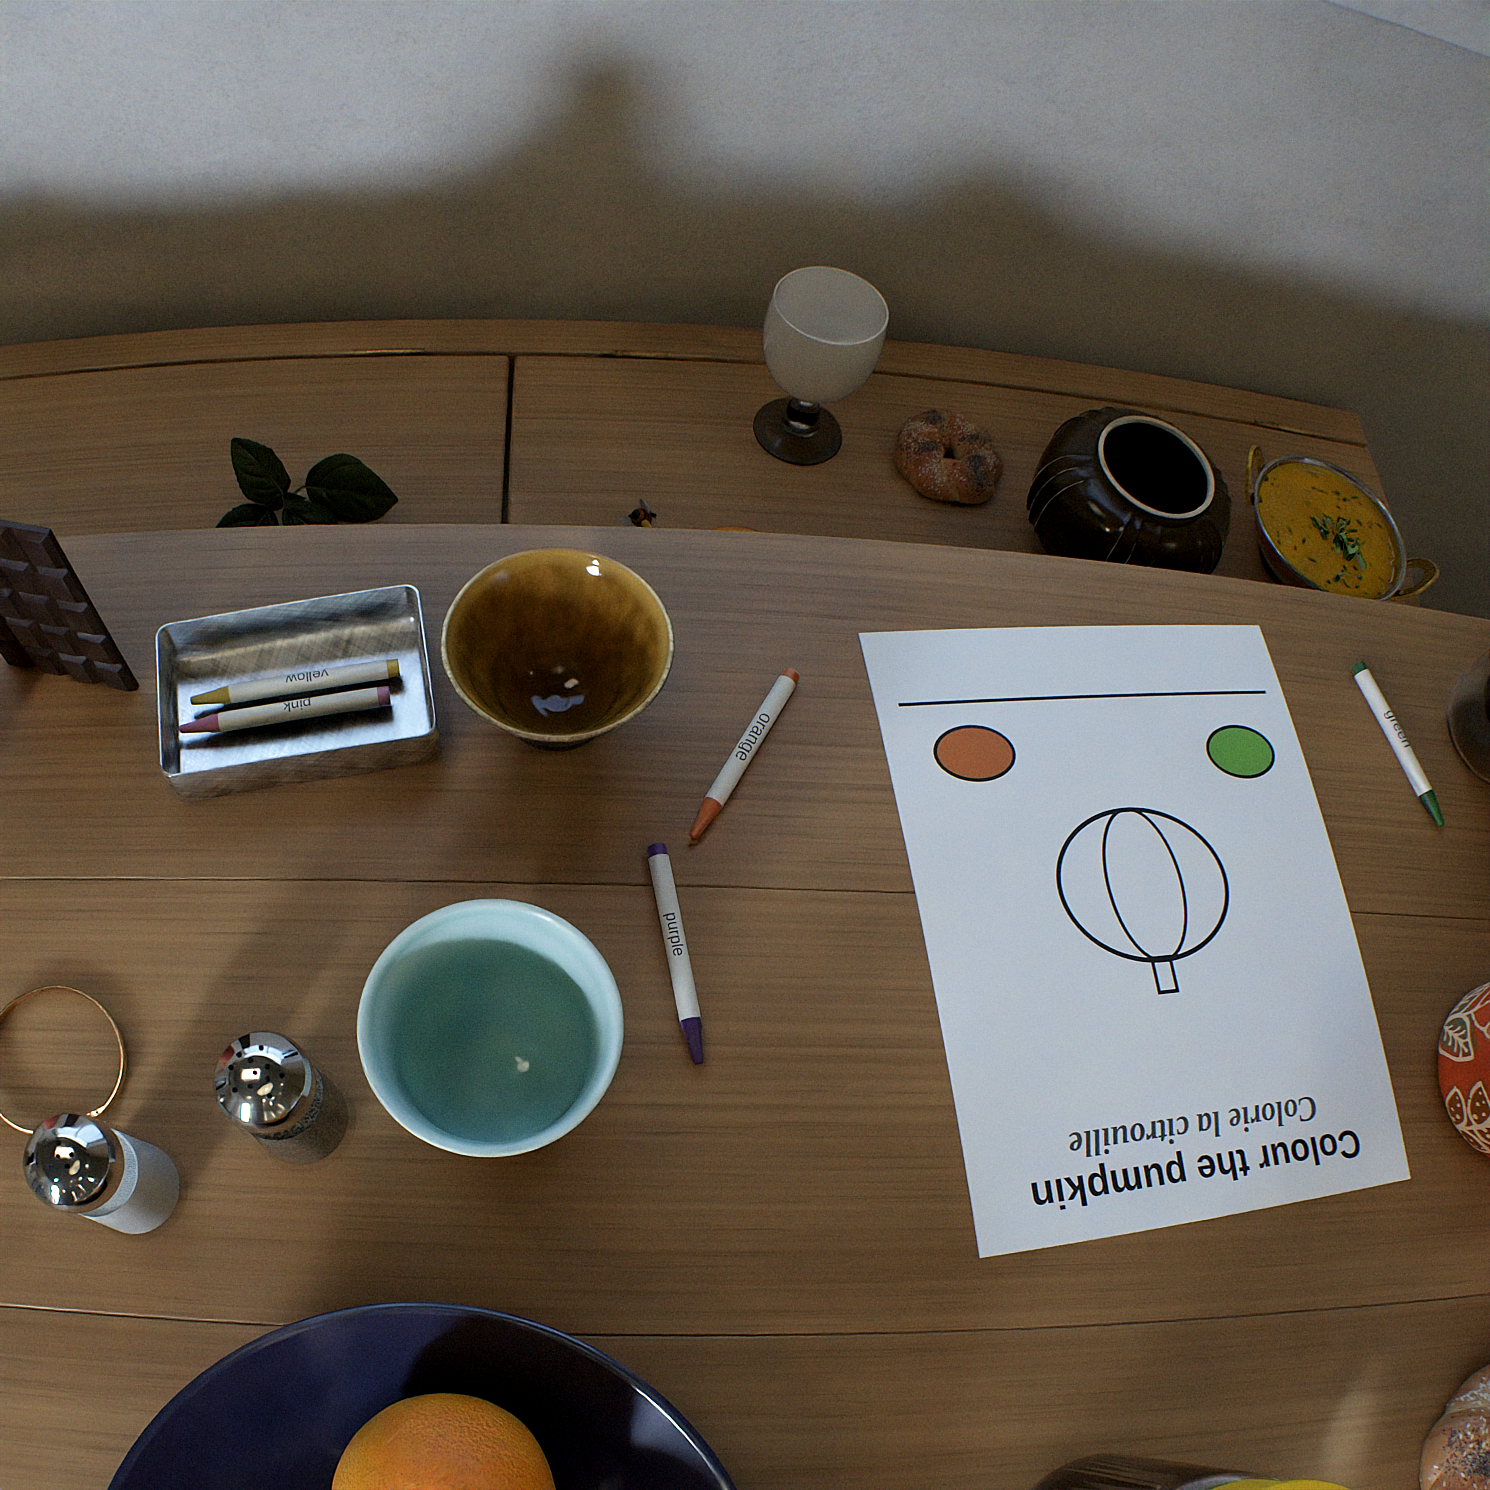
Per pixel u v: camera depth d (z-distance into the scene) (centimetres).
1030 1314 46.4
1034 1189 47.6
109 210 85.4
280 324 96.9
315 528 55.8
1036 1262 46.9
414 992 44.9
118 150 79.6
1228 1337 46.0
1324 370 95.0
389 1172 47.8
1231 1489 33.1
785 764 52.6
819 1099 48.7
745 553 55.6
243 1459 42.2
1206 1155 48.0
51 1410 45.1
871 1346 46.1
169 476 92.3
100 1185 39.5
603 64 73.7
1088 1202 47.5
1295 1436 44.8
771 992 49.9
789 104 76.3
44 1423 44.9
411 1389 43.0
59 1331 45.9
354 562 55.3
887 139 78.5
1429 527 114.2
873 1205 47.6
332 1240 47.1
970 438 90.8
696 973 50.1
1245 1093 48.7
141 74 72.9
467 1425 38.5
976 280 91.6
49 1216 47.2
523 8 69.2
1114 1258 47.0
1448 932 50.9
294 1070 40.3
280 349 96.0
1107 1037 49.4
